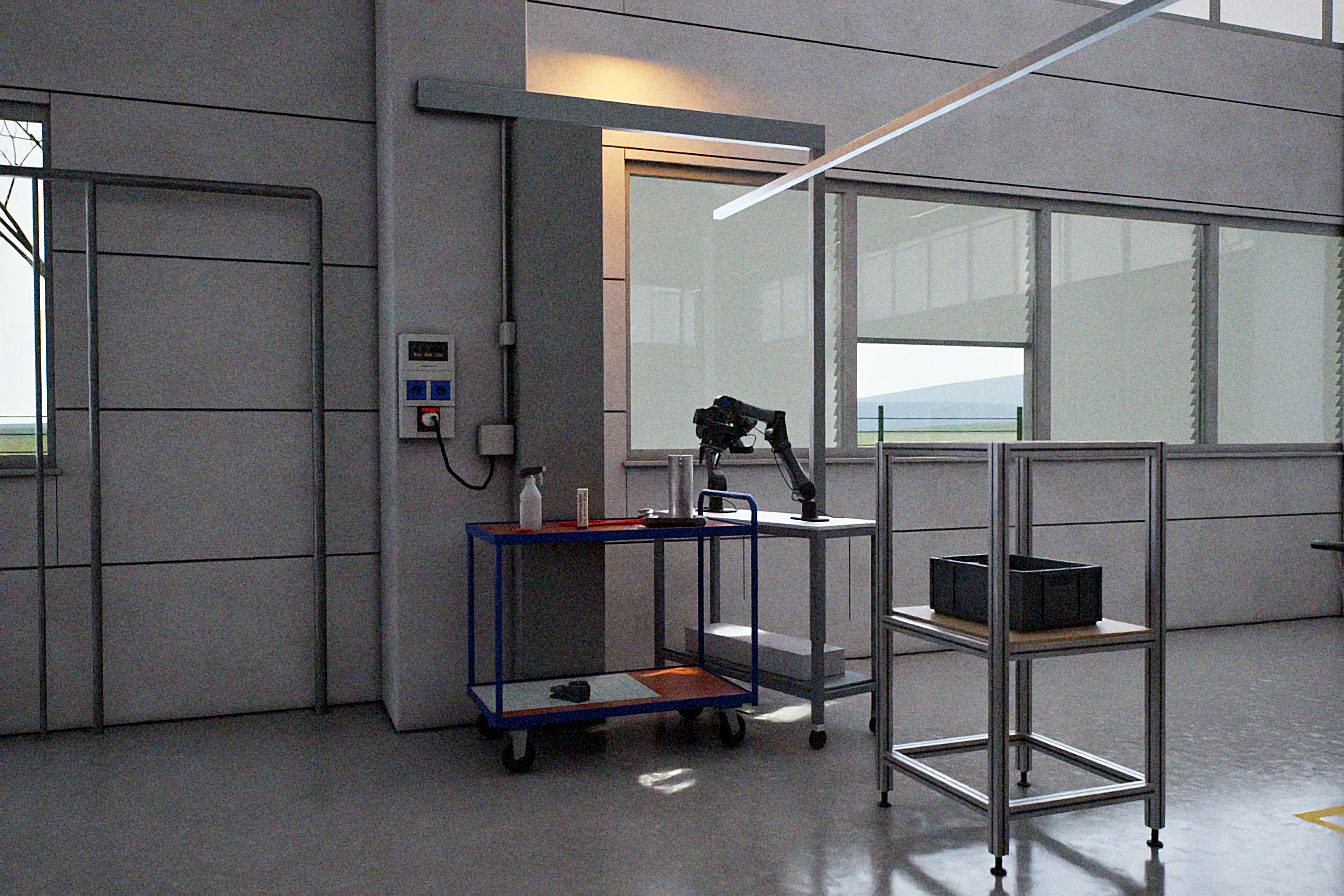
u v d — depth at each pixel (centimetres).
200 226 445.6
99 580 424.3
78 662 432.2
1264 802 340.6
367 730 428.7
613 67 508.7
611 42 508.1
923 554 575.4
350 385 468.1
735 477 534.9
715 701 396.3
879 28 560.3
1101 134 613.8
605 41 507.0
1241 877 283.2
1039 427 606.7
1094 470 616.0
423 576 426.4
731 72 530.6
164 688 443.6
